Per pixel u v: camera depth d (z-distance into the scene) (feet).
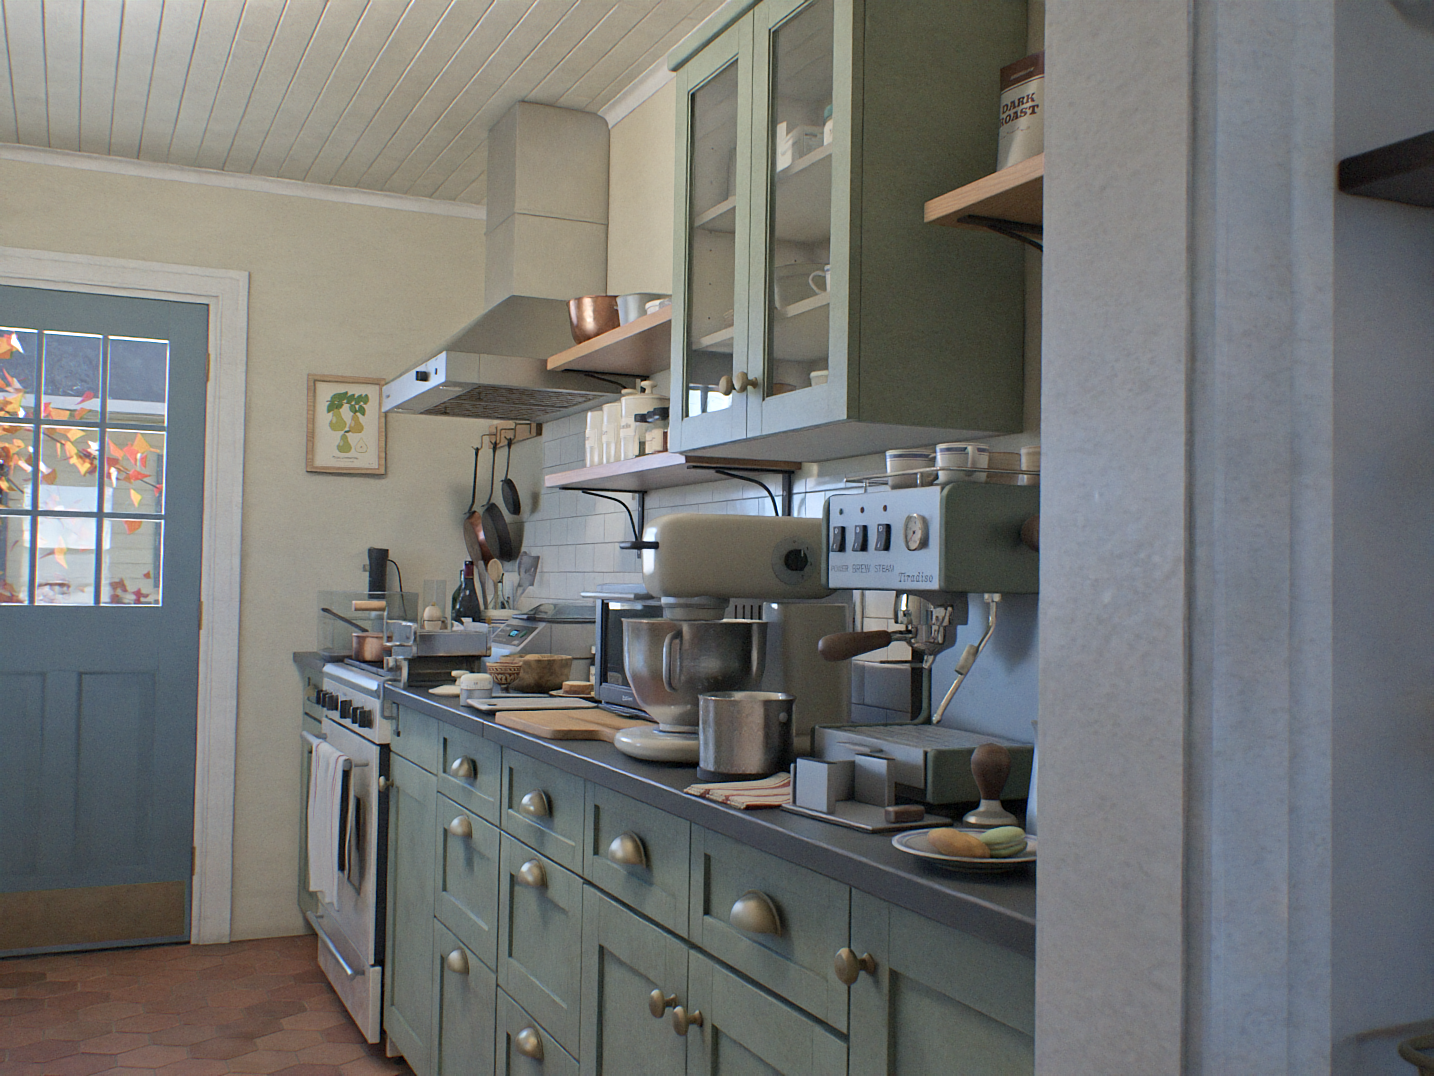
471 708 8.814
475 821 8.612
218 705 14.566
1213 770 2.520
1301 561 2.608
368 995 10.887
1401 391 2.820
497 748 8.221
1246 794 2.559
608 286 12.572
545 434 14.023
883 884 4.118
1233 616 2.556
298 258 15.050
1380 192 2.748
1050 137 2.980
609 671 8.288
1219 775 2.525
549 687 9.793
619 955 6.346
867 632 5.405
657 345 10.089
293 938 14.755
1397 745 2.793
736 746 5.704
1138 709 2.666
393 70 11.629
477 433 15.836
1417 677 2.821
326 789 11.477
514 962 7.808
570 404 12.653
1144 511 2.667
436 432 15.639
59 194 14.081
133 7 10.421
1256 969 2.560
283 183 14.931
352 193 15.248
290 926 14.866
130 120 13.037
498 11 10.378
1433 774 2.835
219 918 14.524
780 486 9.346
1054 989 2.866
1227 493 2.557
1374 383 2.788
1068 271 2.892
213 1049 11.278
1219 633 2.532
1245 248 2.588
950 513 5.002
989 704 5.594
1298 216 2.630
